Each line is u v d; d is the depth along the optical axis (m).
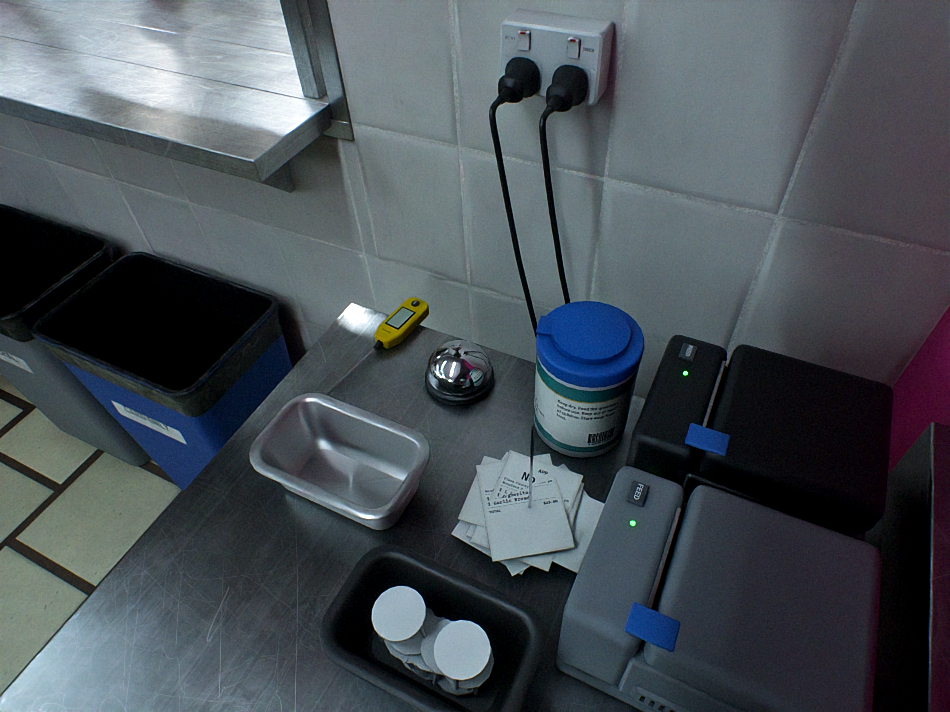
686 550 0.466
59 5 1.248
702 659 0.415
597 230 0.858
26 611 1.518
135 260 1.427
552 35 0.658
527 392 0.758
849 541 0.466
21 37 1.141
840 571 0.450
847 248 0.720
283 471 0.623
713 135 0.699
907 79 0.584
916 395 0.724
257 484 0.687
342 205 1.054
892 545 0.582
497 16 0.716
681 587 0.447
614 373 0.588
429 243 1.024
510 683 0.536
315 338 1.398
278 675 0.554
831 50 0.595
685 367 0.601
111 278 1.393
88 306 1.362
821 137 0.651
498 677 0.544
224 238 1.284
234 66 1.017
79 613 0.599
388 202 1.001
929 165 0.625
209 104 0.929
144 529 1.653
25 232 1.606
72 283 1.384
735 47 0.630
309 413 0.691
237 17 1.164
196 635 0.581
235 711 0.537
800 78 0.623
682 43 0.649
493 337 1.116
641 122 0.726
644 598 0.456
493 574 0.608
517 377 0.775
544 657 0.556
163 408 1.232
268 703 0.540
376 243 1.084
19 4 1.263
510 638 0.551
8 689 0.556
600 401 0.615
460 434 0.721
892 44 0.571
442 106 0.832
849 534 0.515
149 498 1.715
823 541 0.466
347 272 1.177
